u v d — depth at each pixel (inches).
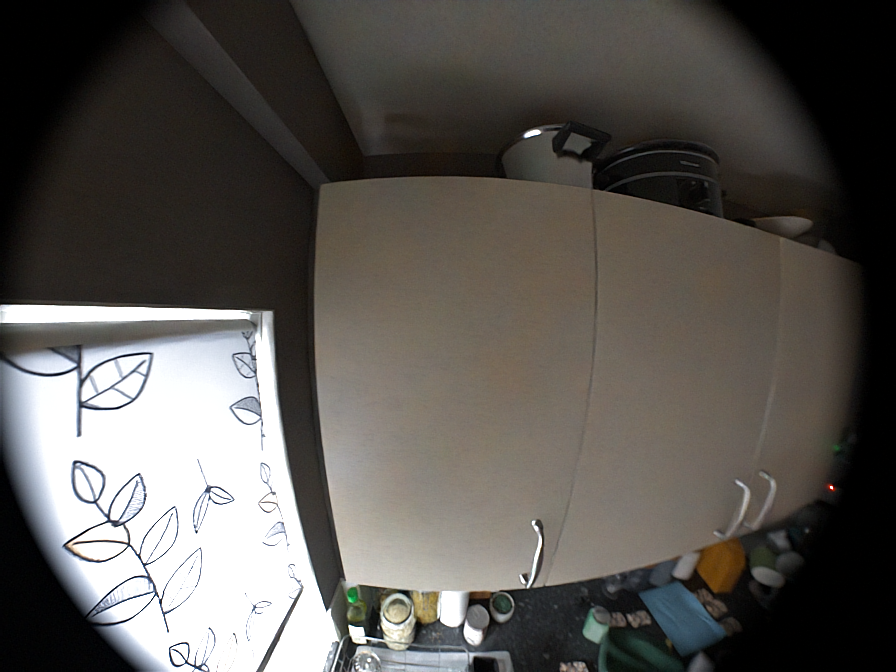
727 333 10.48
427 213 10.81
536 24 8.82
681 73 9.14
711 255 10.18
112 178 4.18
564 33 9.02
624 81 11.14
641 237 10.39
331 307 11.34
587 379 11.11
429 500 11.96
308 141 12.21
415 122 18.01
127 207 4.80
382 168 22.73
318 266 11.21
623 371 10.99
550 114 15.77
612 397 11.12
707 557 19.71
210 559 7.73
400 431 11.69
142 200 5.23
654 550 11.84
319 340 11.49
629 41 8.42
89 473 4.12
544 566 12.15
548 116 16.03
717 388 10.78
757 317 10.25
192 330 8.64
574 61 10.69
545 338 11.04
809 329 9.97
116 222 4.57
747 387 10.65
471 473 11.73
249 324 12.56
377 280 11.15
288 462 14.24
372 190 10.81
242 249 10.37
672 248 10.32
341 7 8.10
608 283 10.69
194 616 6.01
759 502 11.24
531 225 10.65
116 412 5.25
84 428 4.22
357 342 11.42
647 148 12.31
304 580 15.17
